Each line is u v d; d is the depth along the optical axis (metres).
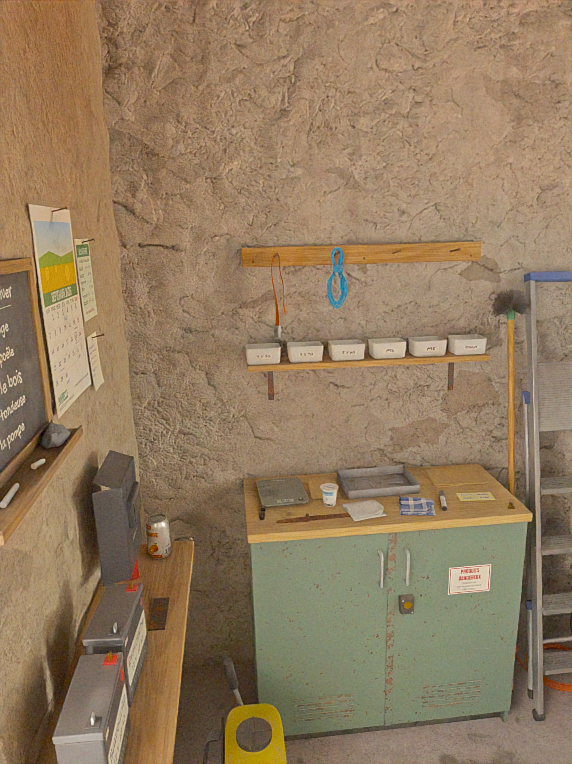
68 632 1.262
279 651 2.002
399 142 2.093
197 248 2.111
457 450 2.413
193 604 2.462
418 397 2.344
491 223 2.196
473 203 2.179
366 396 2.313
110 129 1.983
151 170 2.039
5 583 0.959
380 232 2.173
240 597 2.475
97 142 1.822
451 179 2.139
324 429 2.328
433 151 2.111
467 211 2.185
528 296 2.214
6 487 0.900
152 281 2.121
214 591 2.458
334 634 2.008
